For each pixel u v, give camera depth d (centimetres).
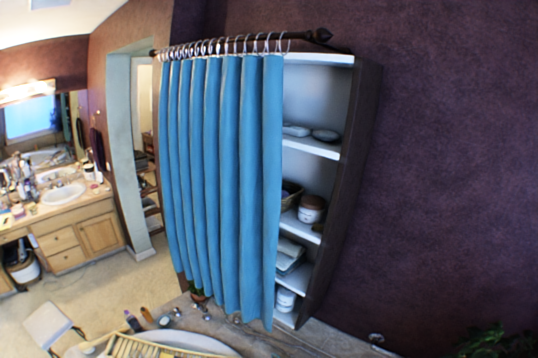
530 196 40.0
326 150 58.0
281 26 71.9
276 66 48.2
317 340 107.0
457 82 46.9
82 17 112.0
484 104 44.0
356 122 53.0
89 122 207.1
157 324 113.0
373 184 70.2
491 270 50.2
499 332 30.3
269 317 83.2
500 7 29.5
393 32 52.4
